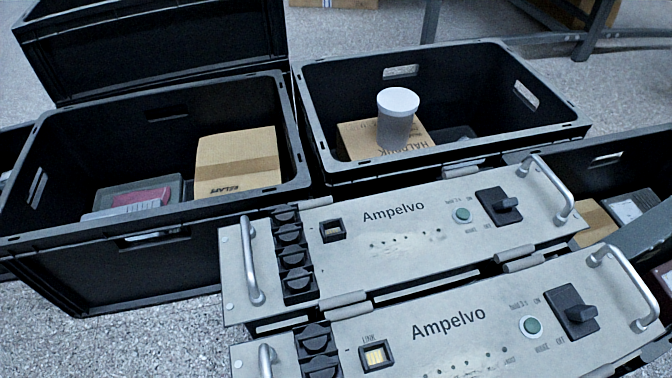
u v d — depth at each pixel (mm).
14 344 706
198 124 889
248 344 351
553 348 337
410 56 914
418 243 425
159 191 948
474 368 328
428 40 1234
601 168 730
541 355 333
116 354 706
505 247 420
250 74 836
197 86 810
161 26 745
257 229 445
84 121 798
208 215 594
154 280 725
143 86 817
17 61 1657
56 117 769
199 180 780
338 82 922
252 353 345
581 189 778
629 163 749
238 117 902
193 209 566
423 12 1826
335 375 325
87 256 616
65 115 772
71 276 649
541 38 1341
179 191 912
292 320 390
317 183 933
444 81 1002
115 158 900
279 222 423
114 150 881
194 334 739
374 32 1667
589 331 338
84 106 773
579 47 1437
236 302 381
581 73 1423
